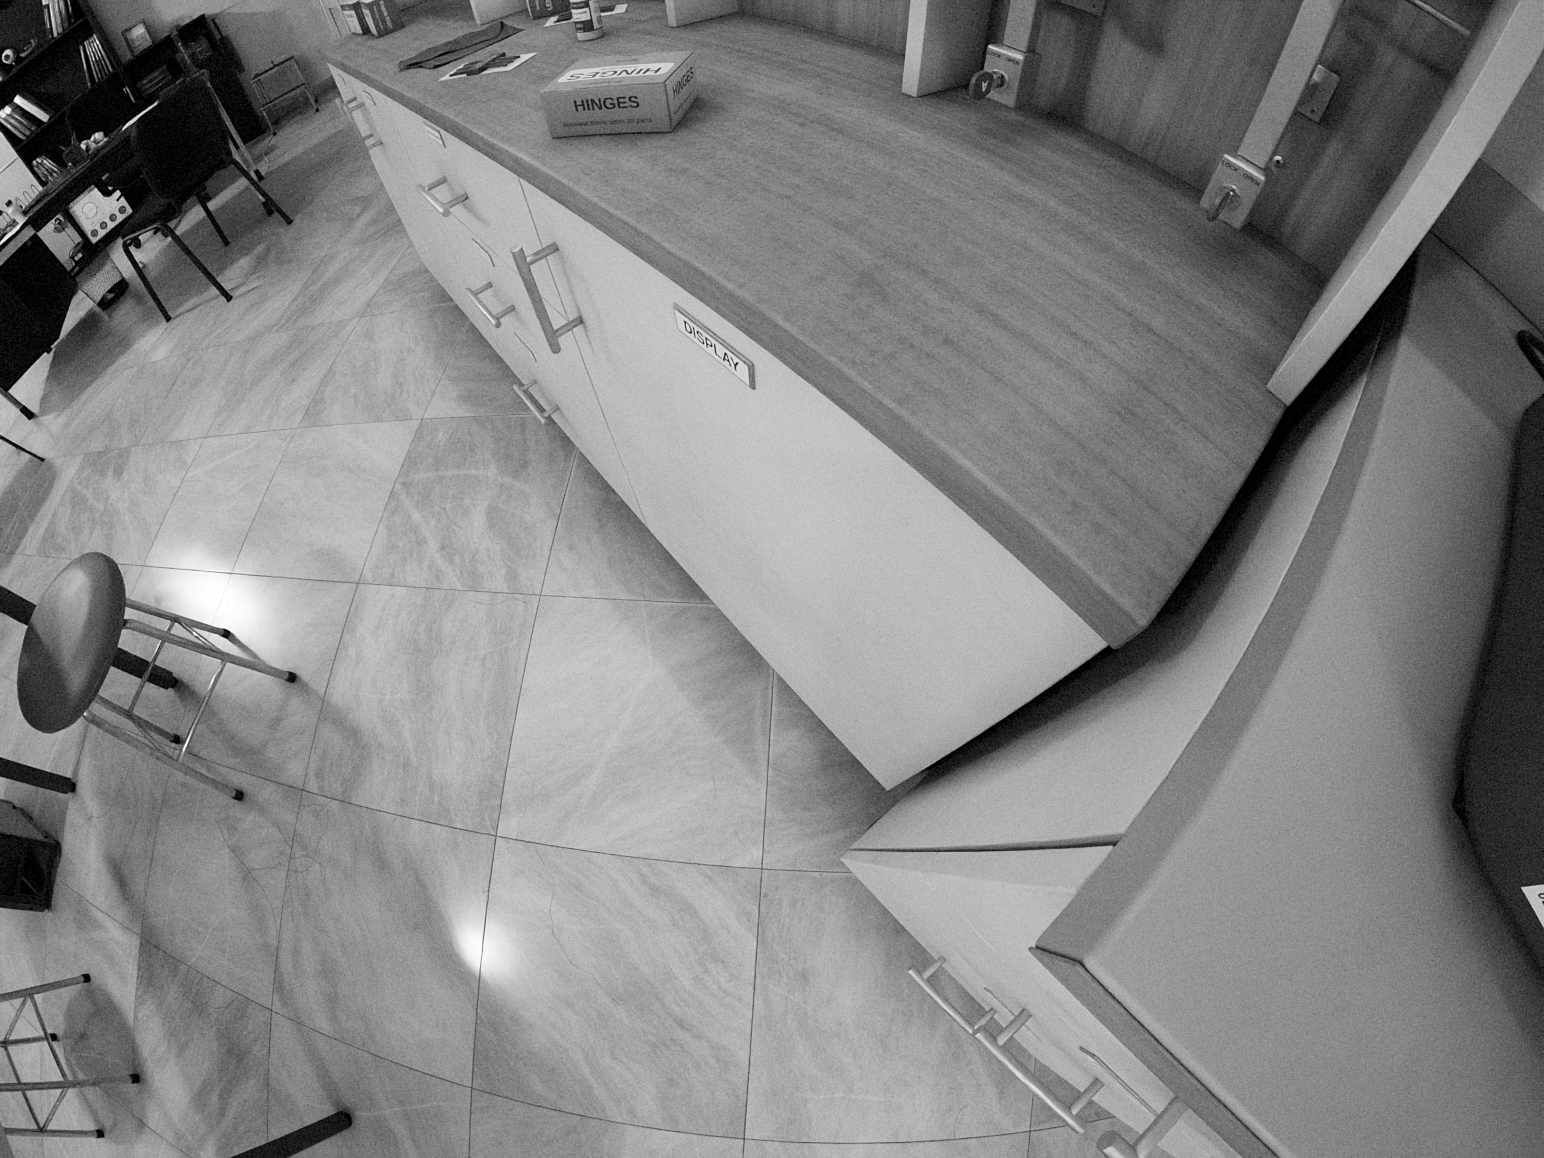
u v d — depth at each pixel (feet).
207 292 6.010
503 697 3.350
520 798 3.077
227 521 4.070
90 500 4.375
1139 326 0.952
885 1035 2.457
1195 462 0.809
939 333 0.937
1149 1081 0.667
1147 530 0.756
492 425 4.322
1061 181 1.201
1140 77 1.135
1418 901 0.288
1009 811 0.856
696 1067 2.409
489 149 1.492
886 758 2.387
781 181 1.184
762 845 2.947
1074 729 0.946
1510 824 0.237
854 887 2.826
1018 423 0.846
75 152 4.062
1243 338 0.947
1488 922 0.260
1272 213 1.101
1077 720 0.983
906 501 1.065
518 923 2.758
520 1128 2.212
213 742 3.190
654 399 1.869
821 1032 2.482
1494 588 0.409
